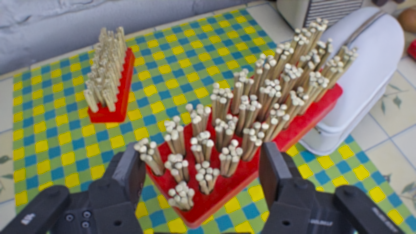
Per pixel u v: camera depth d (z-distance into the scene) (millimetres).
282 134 190
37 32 519
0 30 485
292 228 85
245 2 663
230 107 197
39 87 484
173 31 560
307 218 89
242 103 153
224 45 533
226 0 639
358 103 339
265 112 182
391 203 354
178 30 561
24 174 388
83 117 445
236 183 178
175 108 451
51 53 564
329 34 340
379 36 328
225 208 360
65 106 458
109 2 537
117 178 122
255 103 154
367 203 102
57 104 461
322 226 110
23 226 90
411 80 482
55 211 100
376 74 336
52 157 404
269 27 565
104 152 408
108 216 90
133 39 548
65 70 505
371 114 440
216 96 153
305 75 176
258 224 347
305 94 156
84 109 454
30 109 456
